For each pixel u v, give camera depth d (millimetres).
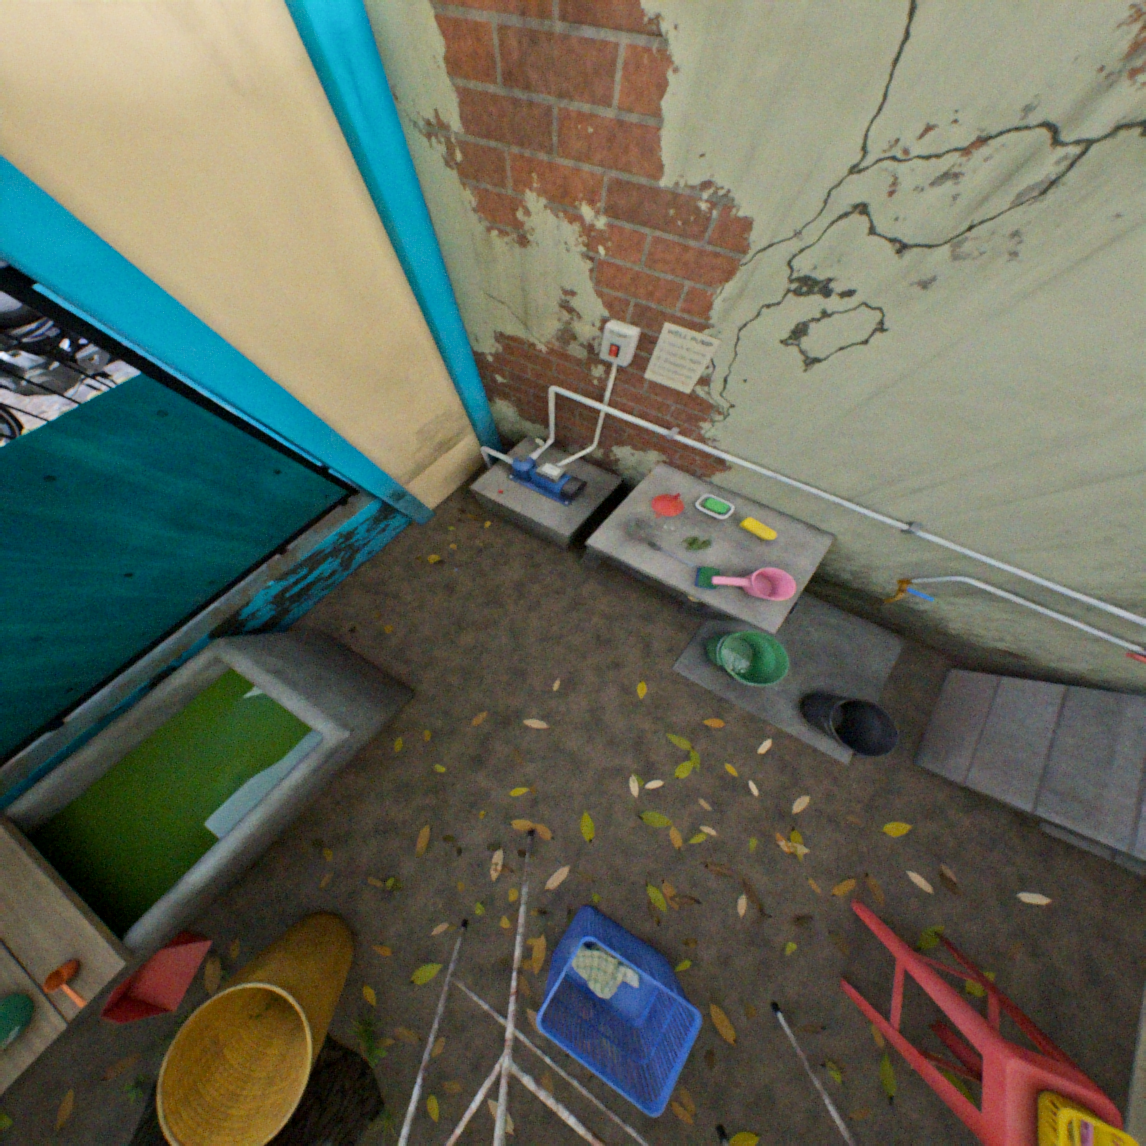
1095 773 1080
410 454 1528
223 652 1194
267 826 1081
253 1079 1041
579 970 1216
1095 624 1002
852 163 465
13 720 1083
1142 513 676
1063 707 1244
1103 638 990
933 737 1505
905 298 563
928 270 521
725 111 479
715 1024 1201
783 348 732
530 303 965
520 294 953
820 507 1138
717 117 488
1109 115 355
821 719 1434
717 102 475
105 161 508
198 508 1070
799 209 530
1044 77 354
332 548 1591
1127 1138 796
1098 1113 848
